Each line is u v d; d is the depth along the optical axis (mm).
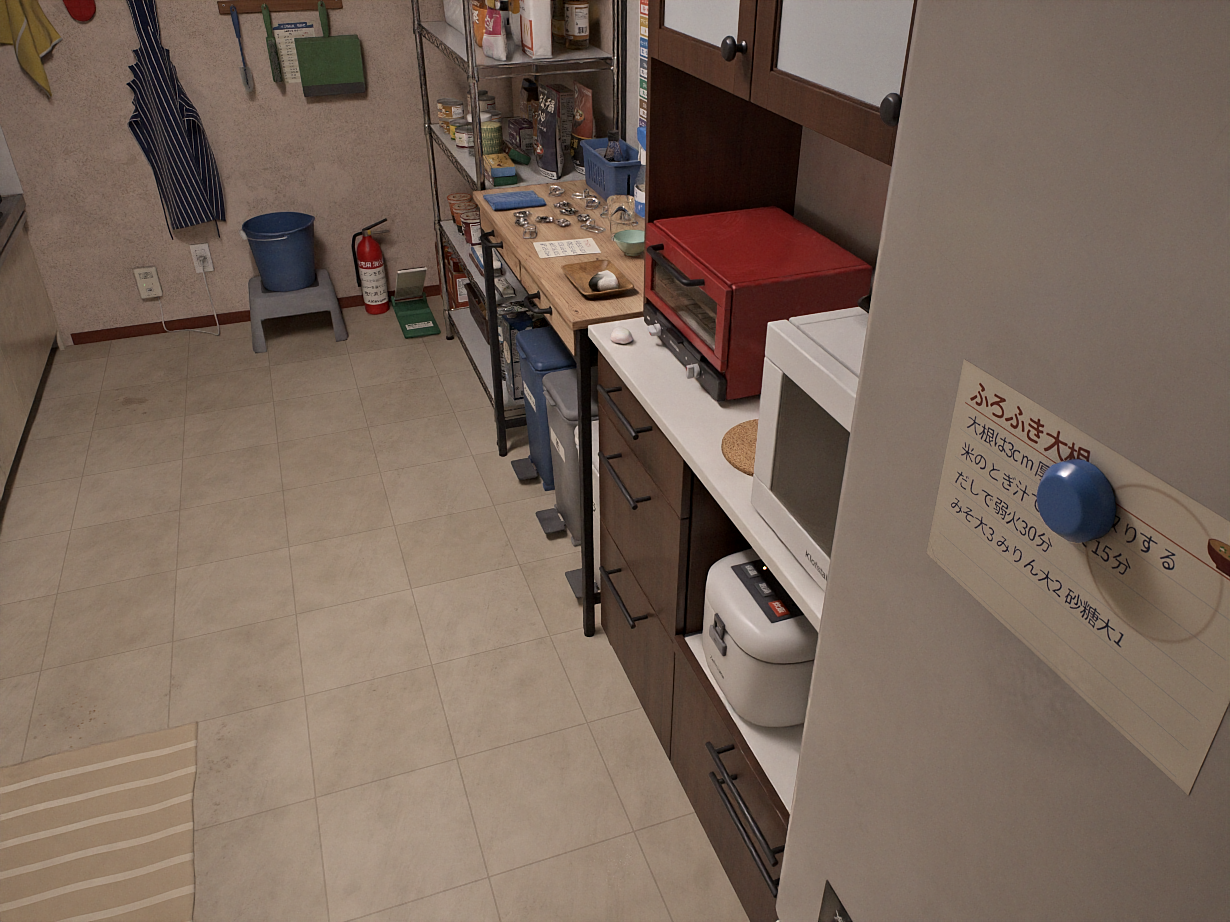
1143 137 290
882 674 499
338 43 3519
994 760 420
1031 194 338
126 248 3720
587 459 2105
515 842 1896
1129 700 338
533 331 2858
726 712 1623
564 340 2038
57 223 3592
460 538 2741
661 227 1737
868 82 1083
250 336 3898
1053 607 366
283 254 3635
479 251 3181
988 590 402
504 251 2448
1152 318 299
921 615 454
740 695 1559
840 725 556
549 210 2507
